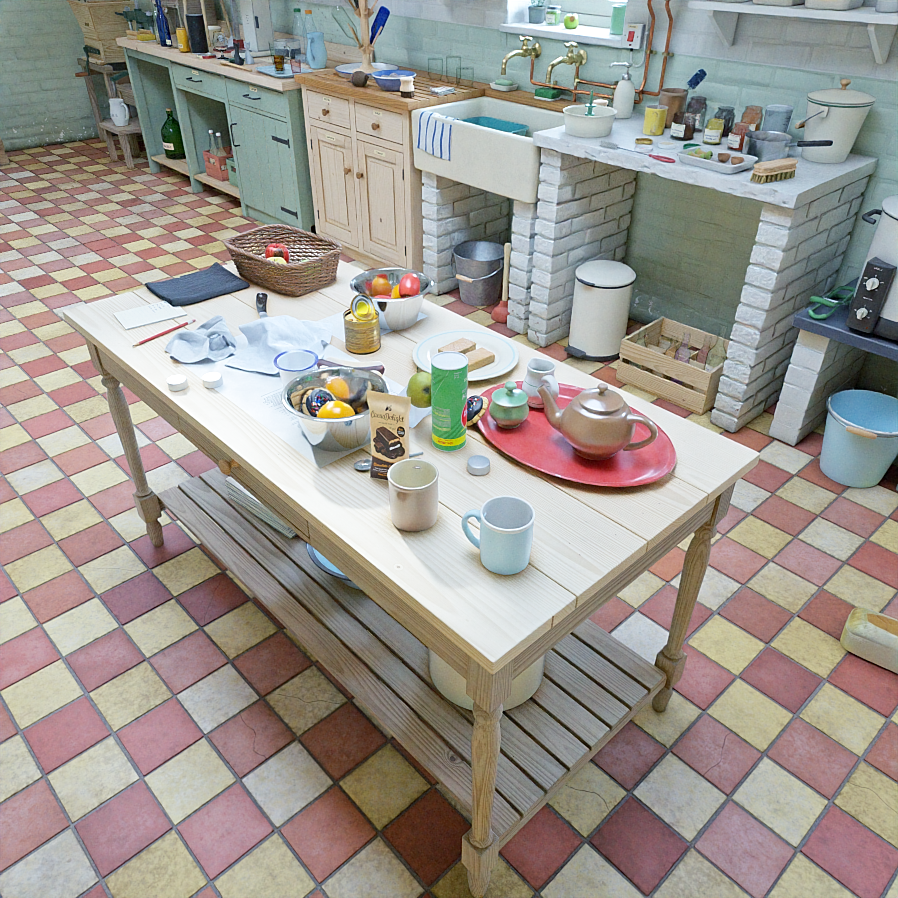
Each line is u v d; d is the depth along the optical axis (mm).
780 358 2868
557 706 1695
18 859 1598
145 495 2238
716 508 1482
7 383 3158
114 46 5811
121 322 1859
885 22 2326
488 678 1110
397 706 1692
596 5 3453
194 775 1745
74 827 1653
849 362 2828
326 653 1811
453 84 3737
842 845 1627
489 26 3630
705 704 1905
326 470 1383
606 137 2900
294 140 4156
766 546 2377
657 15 3023
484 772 1267
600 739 1634
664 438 1440
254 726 1847
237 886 1550
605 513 1288
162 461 2723
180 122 4995
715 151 2646
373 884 1553
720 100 2970
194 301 1950
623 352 3121
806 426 2806
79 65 6128
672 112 2975
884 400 2641
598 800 1699
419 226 3809
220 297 1991
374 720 1861
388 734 1830
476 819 1364
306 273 1961
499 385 1595
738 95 2917
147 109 5409
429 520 1241
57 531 2418
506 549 1132
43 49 5920
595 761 1776
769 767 1769
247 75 4164
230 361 1703
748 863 1594
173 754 1787
